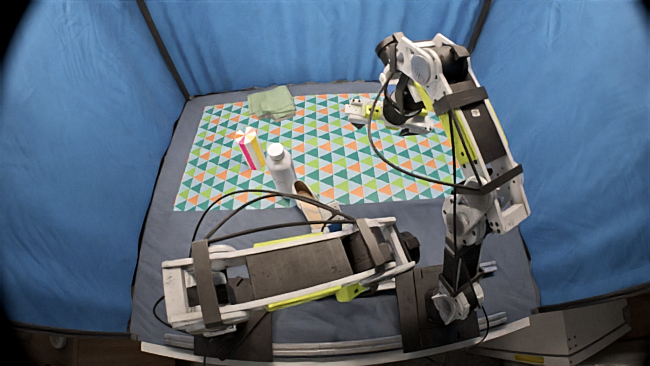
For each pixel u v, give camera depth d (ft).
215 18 2.437
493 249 2.297
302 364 1.810
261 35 2.761
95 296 1.487
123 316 1.782
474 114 0.949
